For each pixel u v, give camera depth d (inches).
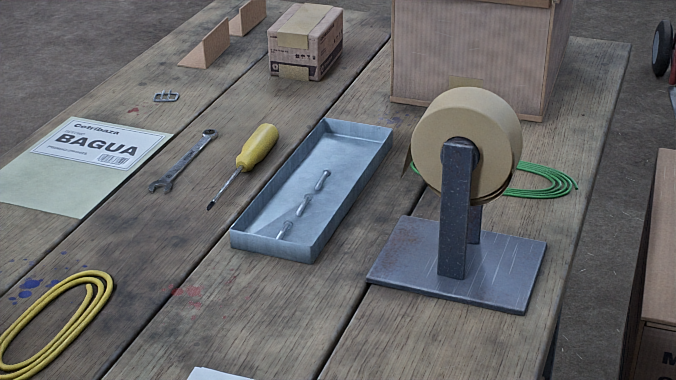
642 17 156.24
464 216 37.60
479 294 38.41
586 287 94.44
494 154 36.32
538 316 37.67
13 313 38.22
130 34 152.59
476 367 35.18
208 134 50.52
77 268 40.80
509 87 51.36
